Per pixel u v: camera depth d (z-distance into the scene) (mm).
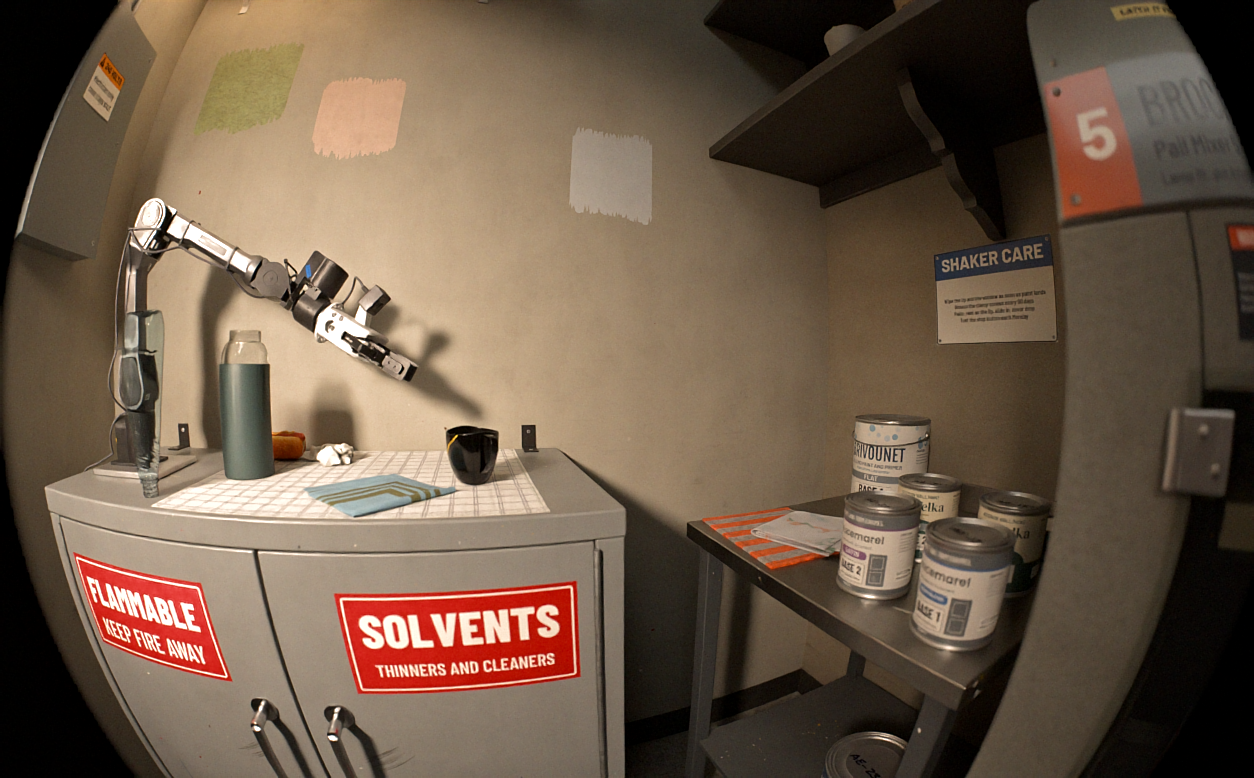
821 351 1257
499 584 503
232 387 513
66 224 297
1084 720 151
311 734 408
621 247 1031
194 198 657
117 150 408
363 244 824
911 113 652
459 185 892
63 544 233
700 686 827
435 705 469
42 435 293
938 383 919
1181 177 118
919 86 630
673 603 1105
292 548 410
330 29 741
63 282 358
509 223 936
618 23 1008
